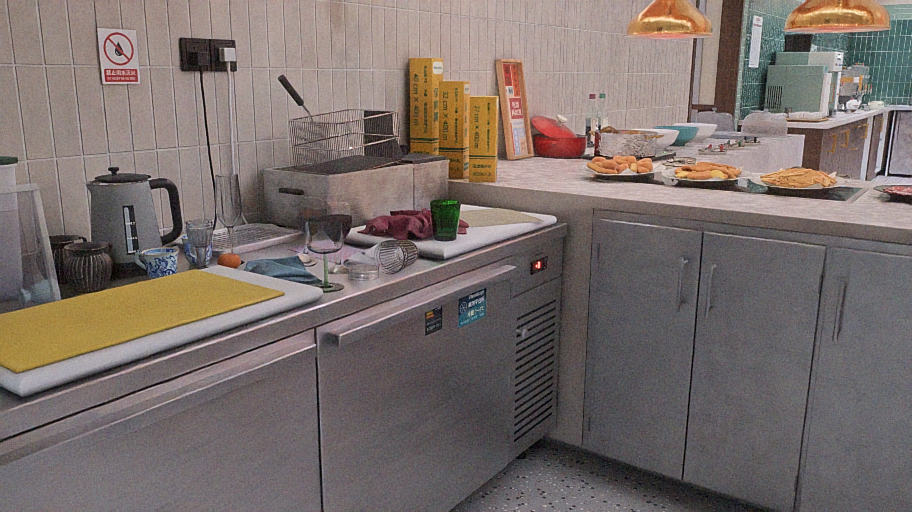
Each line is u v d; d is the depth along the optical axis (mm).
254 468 1429
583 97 3942
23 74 1673
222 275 1609
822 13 2230
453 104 2630
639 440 2364
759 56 6610
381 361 1701
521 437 2328
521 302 2208
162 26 1931
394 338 1728
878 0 10019
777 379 2080
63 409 1095
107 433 1130
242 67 2153
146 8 1888
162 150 1981
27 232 1727
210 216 2132
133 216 1695
